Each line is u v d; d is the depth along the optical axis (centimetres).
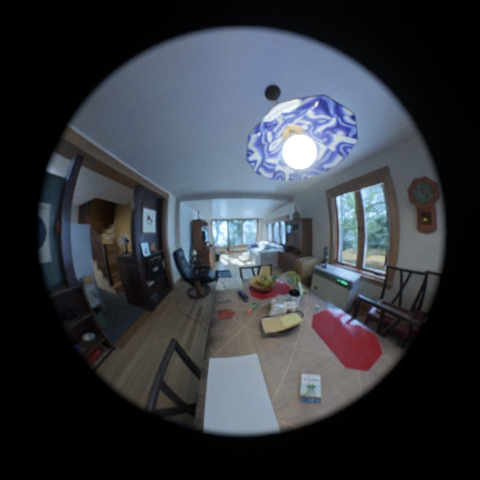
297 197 248.2
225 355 27.4
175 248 218.3
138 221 106.1
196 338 76.6
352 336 18.9
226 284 102.8
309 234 199.0
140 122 32.8
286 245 262.5
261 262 323.5
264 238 544.5
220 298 78.4
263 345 32.7
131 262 101.1
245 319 53.5
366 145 42.8
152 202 147.7
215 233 563.8
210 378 15.1
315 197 183.4
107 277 99.5
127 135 36.4
